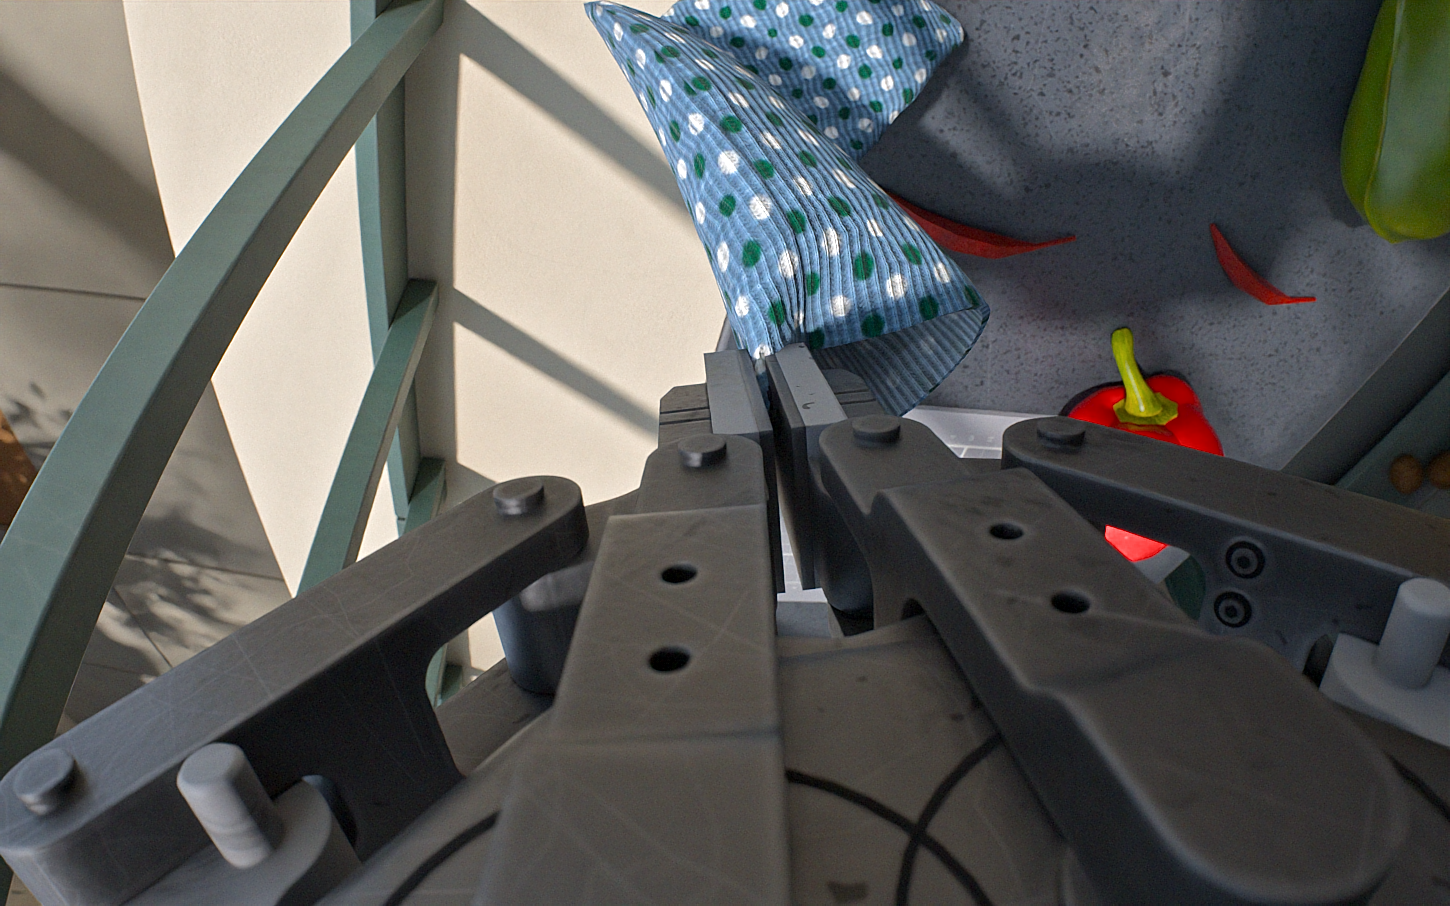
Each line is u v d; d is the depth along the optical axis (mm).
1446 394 1510
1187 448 72
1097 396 338
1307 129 245
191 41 210
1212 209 276
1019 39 228
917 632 54
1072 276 302
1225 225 281
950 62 235
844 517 75
